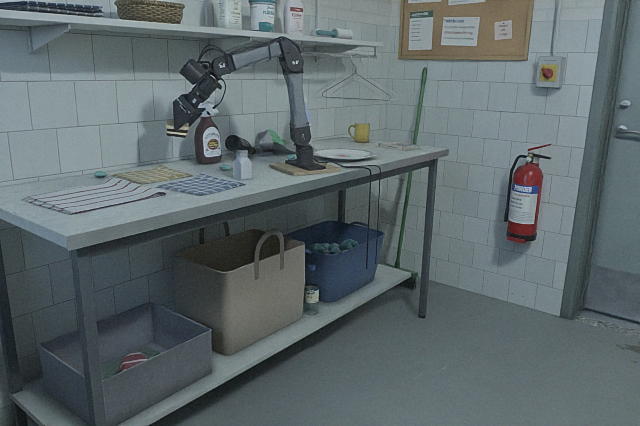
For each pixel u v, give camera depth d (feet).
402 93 10.507
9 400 5.843
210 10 6.957
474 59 9.405
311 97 8.934
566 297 9.221
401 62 10.391
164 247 7.126
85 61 5.845
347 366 7.692
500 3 8.958
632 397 7.043
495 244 9.887
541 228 9.295
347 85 9.654
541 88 8.851
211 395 6.948
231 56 6.014
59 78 5.659
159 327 6.662
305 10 8.465
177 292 6.837
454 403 6.871
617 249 9.120
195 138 6.677
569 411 6.736
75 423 5.230
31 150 5.566
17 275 5.679
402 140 10.710
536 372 7.611
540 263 9.422
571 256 9.037
